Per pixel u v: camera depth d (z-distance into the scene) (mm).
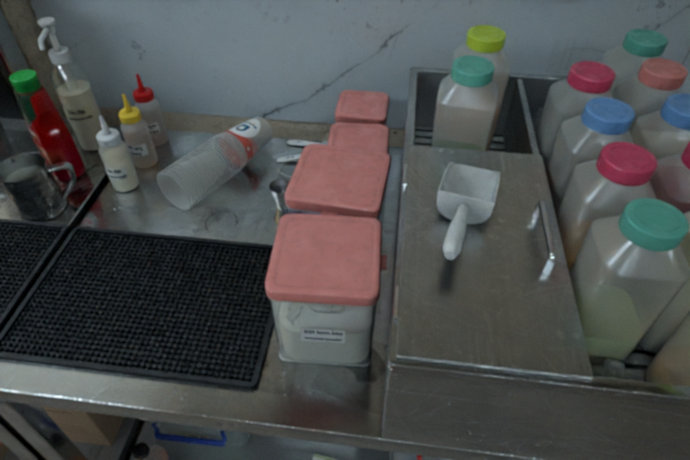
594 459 711
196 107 1385
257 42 1231
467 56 881
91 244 1020
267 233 1053
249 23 1200
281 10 1169
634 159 681
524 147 961
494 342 619
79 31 1272
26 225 1066
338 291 708
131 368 828
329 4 1146
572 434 669
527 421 661
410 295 669
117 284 958
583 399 606
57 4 1230
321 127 1382
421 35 1168
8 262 997
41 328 890
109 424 1380
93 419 1297
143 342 870
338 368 838
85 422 1305
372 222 803
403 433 732
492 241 736
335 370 835
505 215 774
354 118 1083
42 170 1027
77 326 890
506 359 603
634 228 596
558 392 603
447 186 799
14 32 1197
